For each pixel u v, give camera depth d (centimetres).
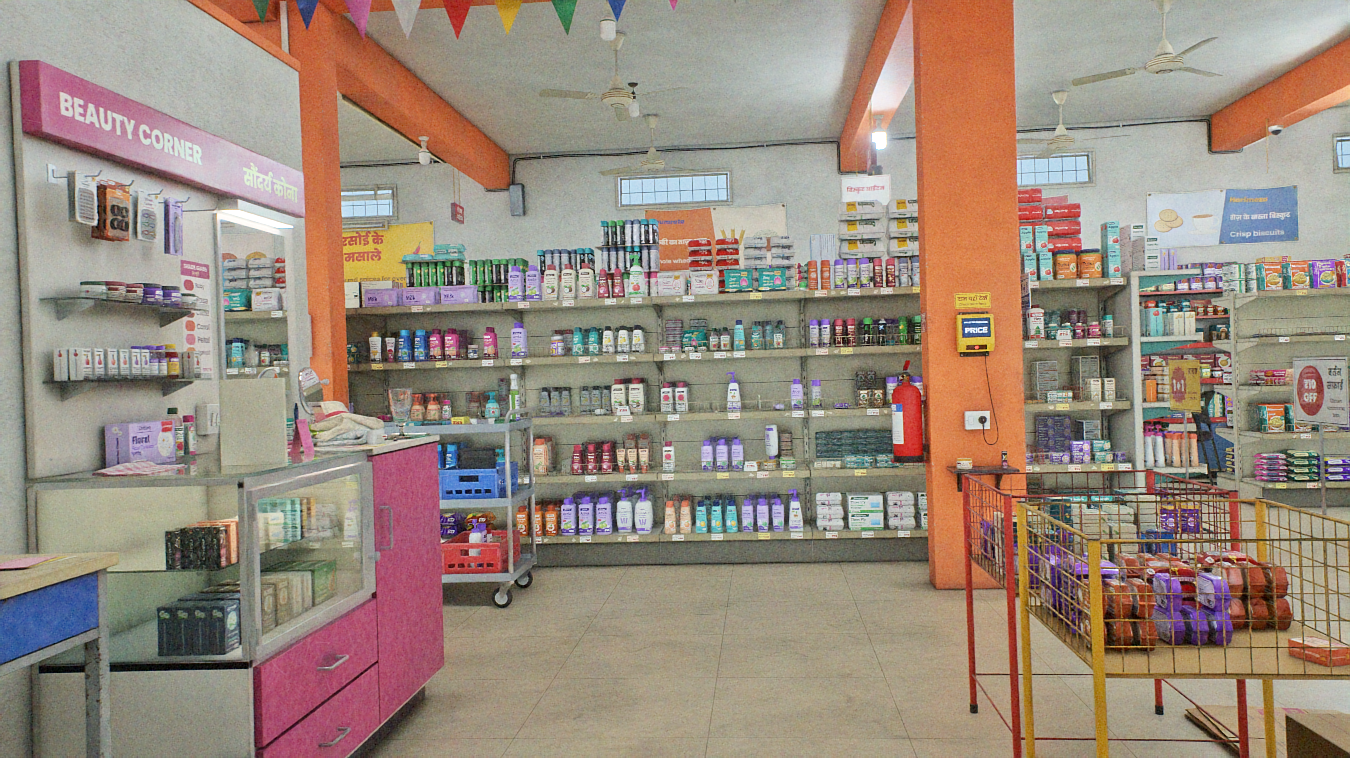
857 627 434.7
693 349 588.5
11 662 174.8
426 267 665.0
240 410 251.7
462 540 532.0
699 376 625.9
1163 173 957.3
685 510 586.9
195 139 293.7
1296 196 947.1
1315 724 251.3
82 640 192.3
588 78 761.0
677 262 996.7
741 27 659.4
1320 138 945.4
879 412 573.9
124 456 254.4
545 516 594.6
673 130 932.5
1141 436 561.8
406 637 322.2
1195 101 899.9
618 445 630.6
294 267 368.1
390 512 302.5
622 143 978.4
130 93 276.9
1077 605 212.4
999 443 499.0
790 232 987.5
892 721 319.9
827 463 585.1
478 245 1014.5
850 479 618.4
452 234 1016.7
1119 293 580.3
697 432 626.3
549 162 1007.6
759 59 728.3
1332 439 766.8
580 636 434.3
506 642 428.9
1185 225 955.1
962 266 499.9
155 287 265.3
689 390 626.5
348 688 277.6
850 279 577.1
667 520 587.2
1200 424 835.6
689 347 587.2
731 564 582.8
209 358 305.6
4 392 228.1
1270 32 716.3
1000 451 499.0
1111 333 564.9
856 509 578.2
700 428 626.1
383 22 631.1
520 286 594.3
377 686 297.8
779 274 580.9
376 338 608.5
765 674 372.2
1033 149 967.2
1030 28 683.9
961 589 501.5
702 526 585.2
